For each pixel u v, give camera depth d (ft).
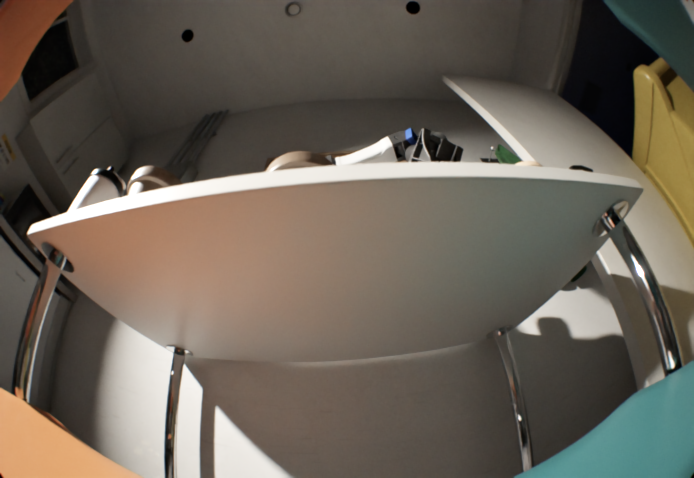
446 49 5.172
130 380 1.999
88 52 3.112
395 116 5.532
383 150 2.323
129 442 1.501
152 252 0.865
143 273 0.981
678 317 0.813
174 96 5.471
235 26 4.400
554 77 3.852
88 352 2.100
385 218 0.811
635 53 3.256
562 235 0.964
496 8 4.040
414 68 5.643
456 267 1.080
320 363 2.303
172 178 1.036
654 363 0.730
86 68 3.235
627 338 1.021
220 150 4.917
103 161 4.042
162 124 6.035
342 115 5.605
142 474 1.286
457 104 6.202
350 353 2.054
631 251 0.709
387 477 1.570
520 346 2.236
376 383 2.162
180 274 0.996
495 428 1.736
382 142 2.368
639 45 2.868
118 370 2.045
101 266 0.924
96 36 3.095
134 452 1.439
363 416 1.964
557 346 2.148
